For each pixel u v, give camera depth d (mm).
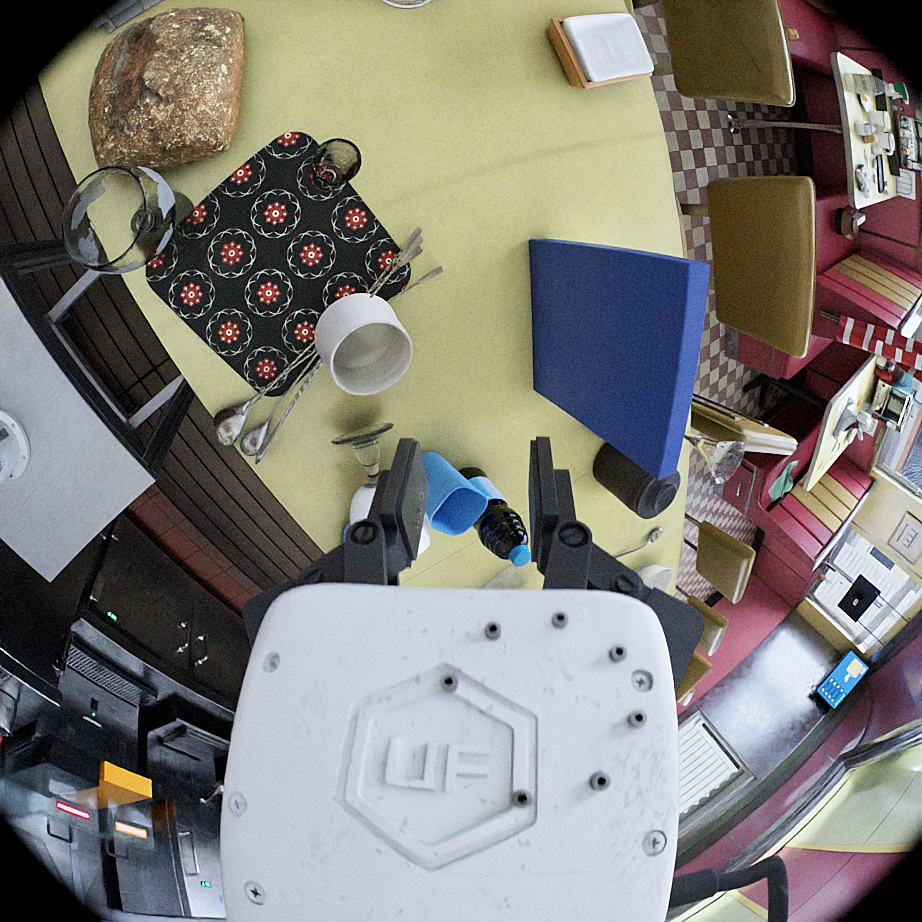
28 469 398
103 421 444
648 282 294
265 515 1491
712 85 474
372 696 74
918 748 1263
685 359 296
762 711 3183
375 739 68
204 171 260
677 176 1415
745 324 849
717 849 2300
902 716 1748
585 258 354
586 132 376
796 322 709
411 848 51
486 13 256
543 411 570
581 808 55
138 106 152
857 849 945
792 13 606
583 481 685
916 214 1047
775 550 3839
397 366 395
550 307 439
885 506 2196
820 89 1077
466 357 480
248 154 270
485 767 62
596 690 72
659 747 63
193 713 1040
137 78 136
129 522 1122
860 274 1321
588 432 629
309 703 73
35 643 518
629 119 380
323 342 349
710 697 3567
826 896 765
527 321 487
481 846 51
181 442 1205
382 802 58
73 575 755
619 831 51
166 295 303
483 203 388
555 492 128
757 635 3824
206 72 168
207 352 352
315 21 212
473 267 424
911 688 1862
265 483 452
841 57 529
